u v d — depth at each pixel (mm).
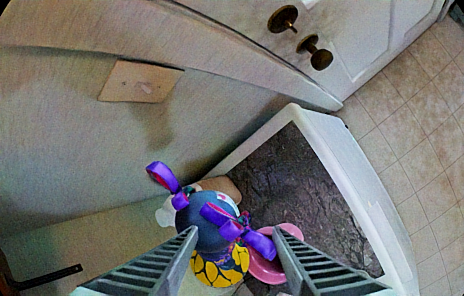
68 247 504
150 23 204
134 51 225
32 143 246
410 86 1001
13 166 245
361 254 491
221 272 231
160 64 293
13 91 164
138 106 344
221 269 229
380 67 1030
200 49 284
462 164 845
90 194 502
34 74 172
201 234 170
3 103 163
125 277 82
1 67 131
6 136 198
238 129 698
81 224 575
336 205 524
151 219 769
